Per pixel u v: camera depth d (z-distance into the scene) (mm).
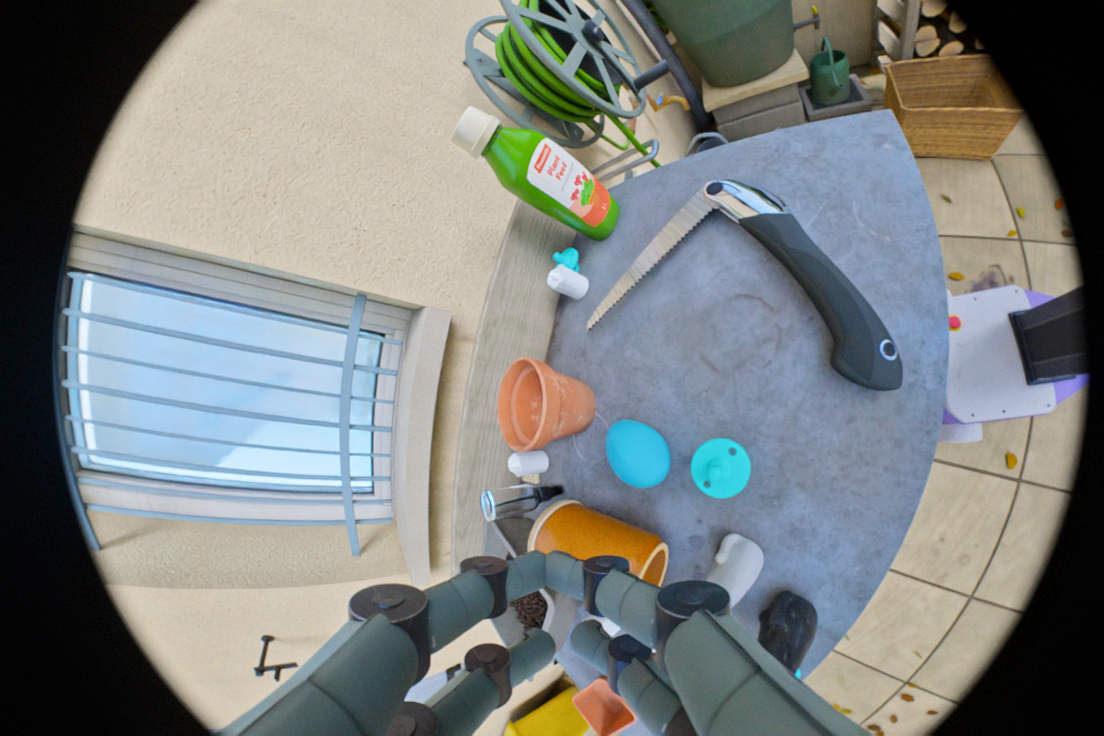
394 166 243
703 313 217
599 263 347
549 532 205
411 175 265
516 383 312
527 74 229
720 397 192
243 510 200
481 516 359
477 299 390
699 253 226
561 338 386
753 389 170
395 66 175
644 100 316
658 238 248
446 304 355
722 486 148
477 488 350
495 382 352
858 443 98
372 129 200
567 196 263
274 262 165
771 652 63
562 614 212
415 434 308
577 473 308
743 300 186
